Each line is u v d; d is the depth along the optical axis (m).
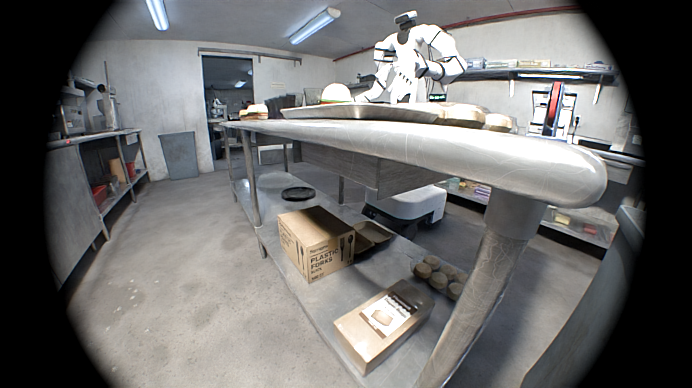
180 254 1.268
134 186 2.600
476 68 1.928
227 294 1.000
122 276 0.984
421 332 0.603
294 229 0.856
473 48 2.047
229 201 2.198
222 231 1.599
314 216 0.977
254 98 3.458
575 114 1.407
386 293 0.651
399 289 0.668
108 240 1.277
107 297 0.818
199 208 1.990
